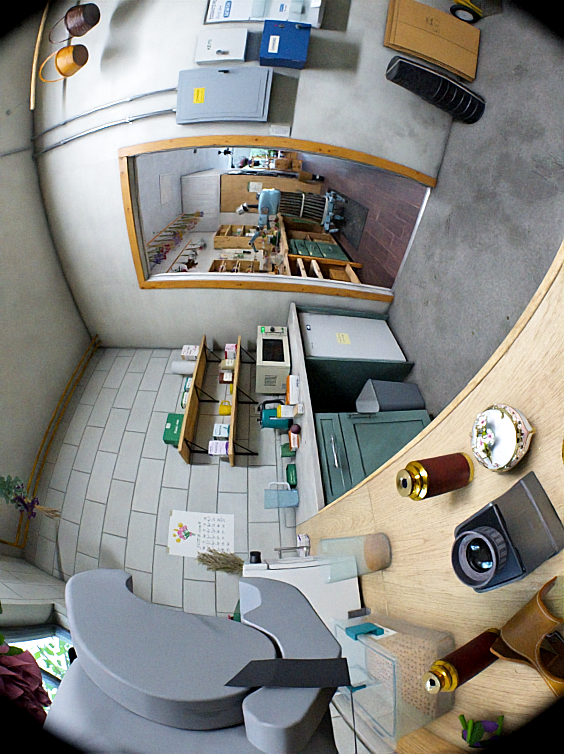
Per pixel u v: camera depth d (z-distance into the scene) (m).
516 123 0.380
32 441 1.159
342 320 1.936
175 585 0.969
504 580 0.086
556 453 0.119
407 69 0.475
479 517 0.140
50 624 0.295
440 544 0.249
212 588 1.001
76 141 0.746
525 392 0.169
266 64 0.627
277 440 1.746
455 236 1.116
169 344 2.201
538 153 0.367
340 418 1.251
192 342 2.205
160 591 0.918
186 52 0.499
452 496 0.255
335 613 0.379
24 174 0.662
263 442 1.723
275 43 0.470
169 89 0.665
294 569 0.460
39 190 0.877
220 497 1.411
